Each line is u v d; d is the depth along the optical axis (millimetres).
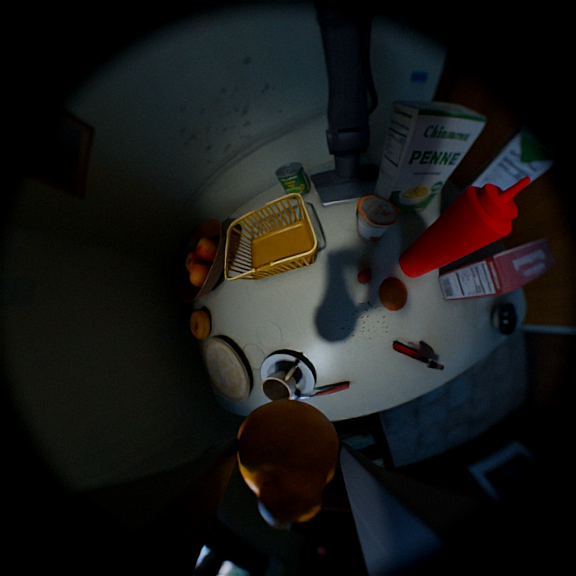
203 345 341
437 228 61
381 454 113
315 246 147
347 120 61
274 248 265
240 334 279
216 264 252
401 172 78
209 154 160
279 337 240
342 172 182
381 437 158
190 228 362
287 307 240
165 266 452
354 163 149
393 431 475
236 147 170
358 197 192
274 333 245
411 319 145
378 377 154
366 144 93
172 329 407
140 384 191
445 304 114
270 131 149
